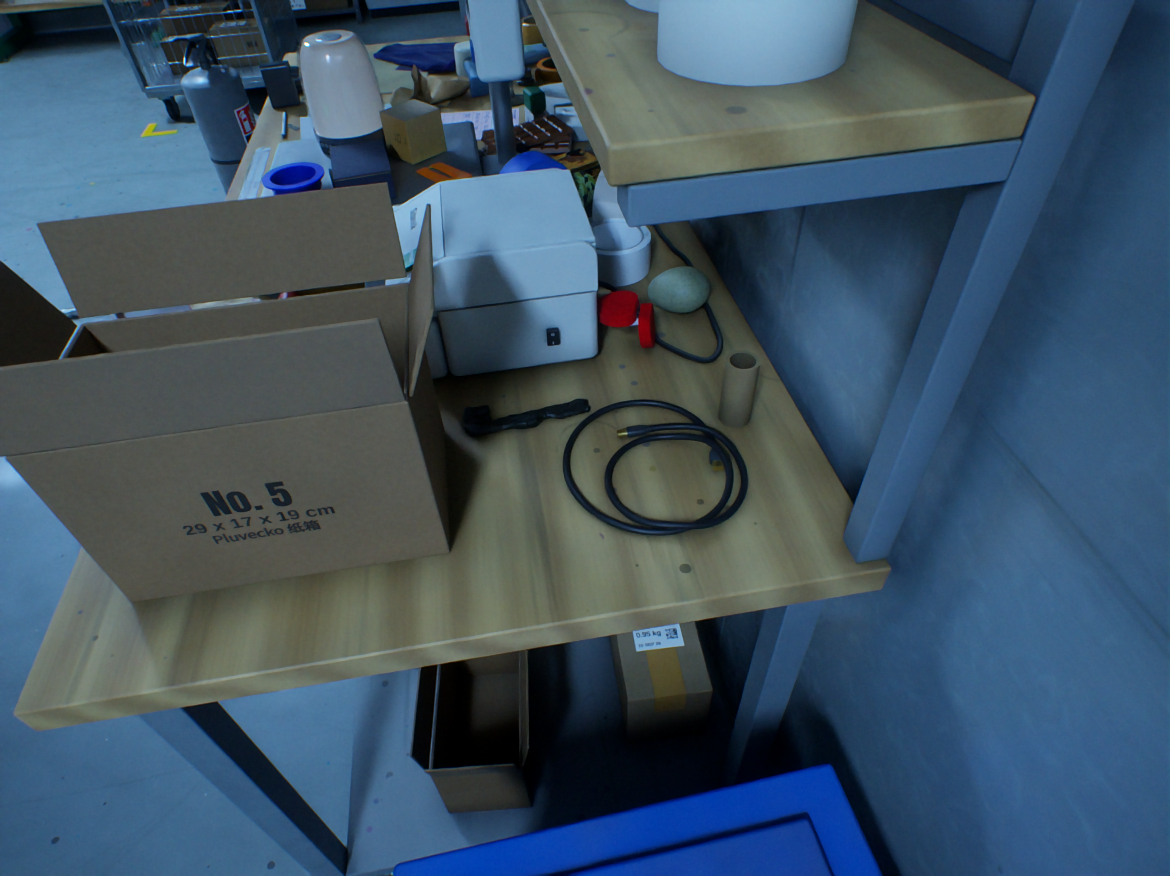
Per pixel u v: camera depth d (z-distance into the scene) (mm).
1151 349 376
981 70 386
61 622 632
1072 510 446
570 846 679
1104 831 459
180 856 1267
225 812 1317
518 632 607
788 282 820
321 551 636
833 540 657
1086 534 437
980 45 408
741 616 1208
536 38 1738
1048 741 498
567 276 770
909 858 731
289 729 1424
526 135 1254
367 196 612
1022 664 514
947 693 616
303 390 501
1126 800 437
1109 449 411
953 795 631
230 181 2680
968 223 425
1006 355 484
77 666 600
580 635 627
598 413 787
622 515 690
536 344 826
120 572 613
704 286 886
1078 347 423
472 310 781
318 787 1342
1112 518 416
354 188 608
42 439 498
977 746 584
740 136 347
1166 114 350
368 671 612
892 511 589
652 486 714
